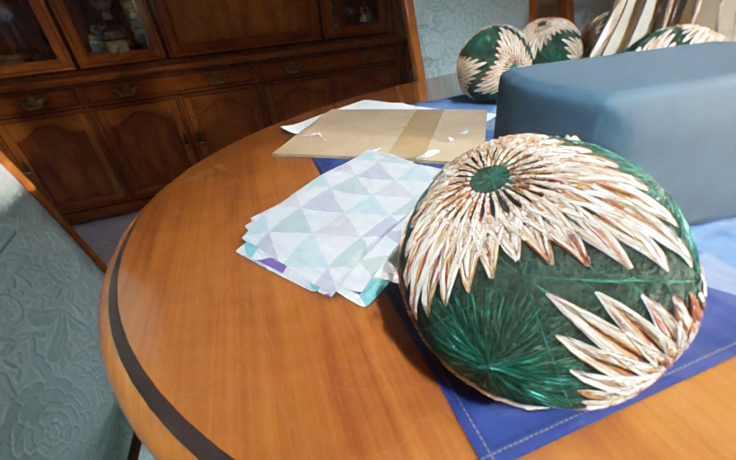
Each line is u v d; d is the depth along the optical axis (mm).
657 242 111
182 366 205
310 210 312
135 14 1859
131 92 1673
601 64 249
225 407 182
